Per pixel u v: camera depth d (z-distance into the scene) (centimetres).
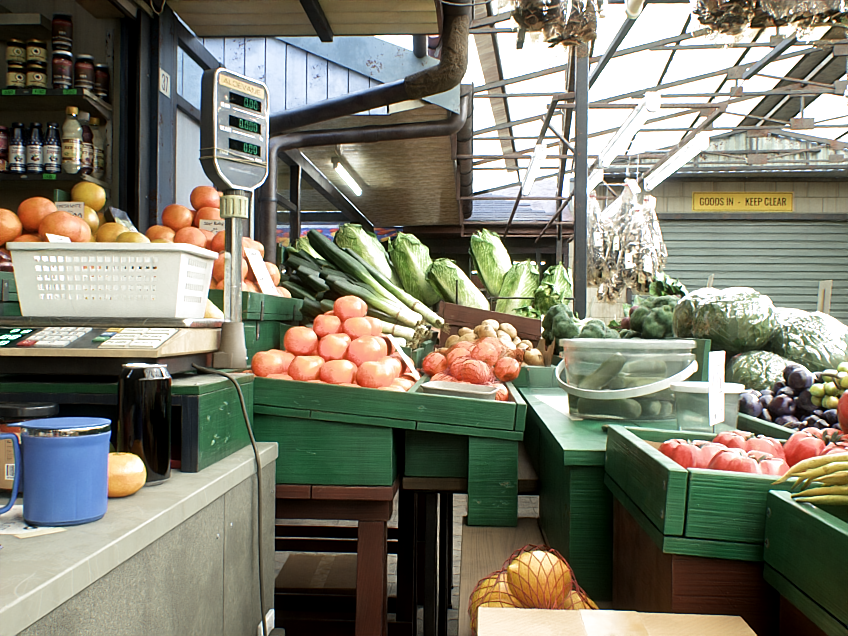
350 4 318.3
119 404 105.5
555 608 89.1
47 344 113.8
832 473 65.1
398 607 239.9
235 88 135.2
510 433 146.4
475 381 176.2
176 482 108.3
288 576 287.1
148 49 310.2
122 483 97.1
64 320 124.3
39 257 125.3
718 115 375.1
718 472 72.9
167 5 320.7
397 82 353.1
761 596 73.4
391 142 551.6
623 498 91.9
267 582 140.7
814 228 1096.4
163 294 125.3
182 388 115.5
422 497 330.4
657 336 227.7
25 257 125.4
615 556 102.2
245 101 137.2
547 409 157.4
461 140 572.4
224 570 115.9
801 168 1002.9
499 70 577.5
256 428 149.7
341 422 149.0
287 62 458.9
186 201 352.9
